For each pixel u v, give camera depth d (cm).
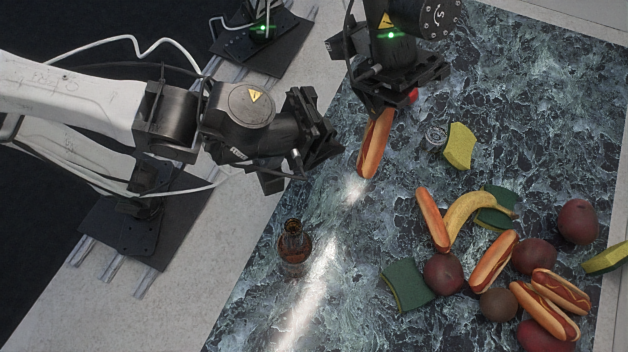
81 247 77.5
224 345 71.8
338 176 86.2
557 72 98.8
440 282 70.1
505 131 91.4
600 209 83.6
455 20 42.7
